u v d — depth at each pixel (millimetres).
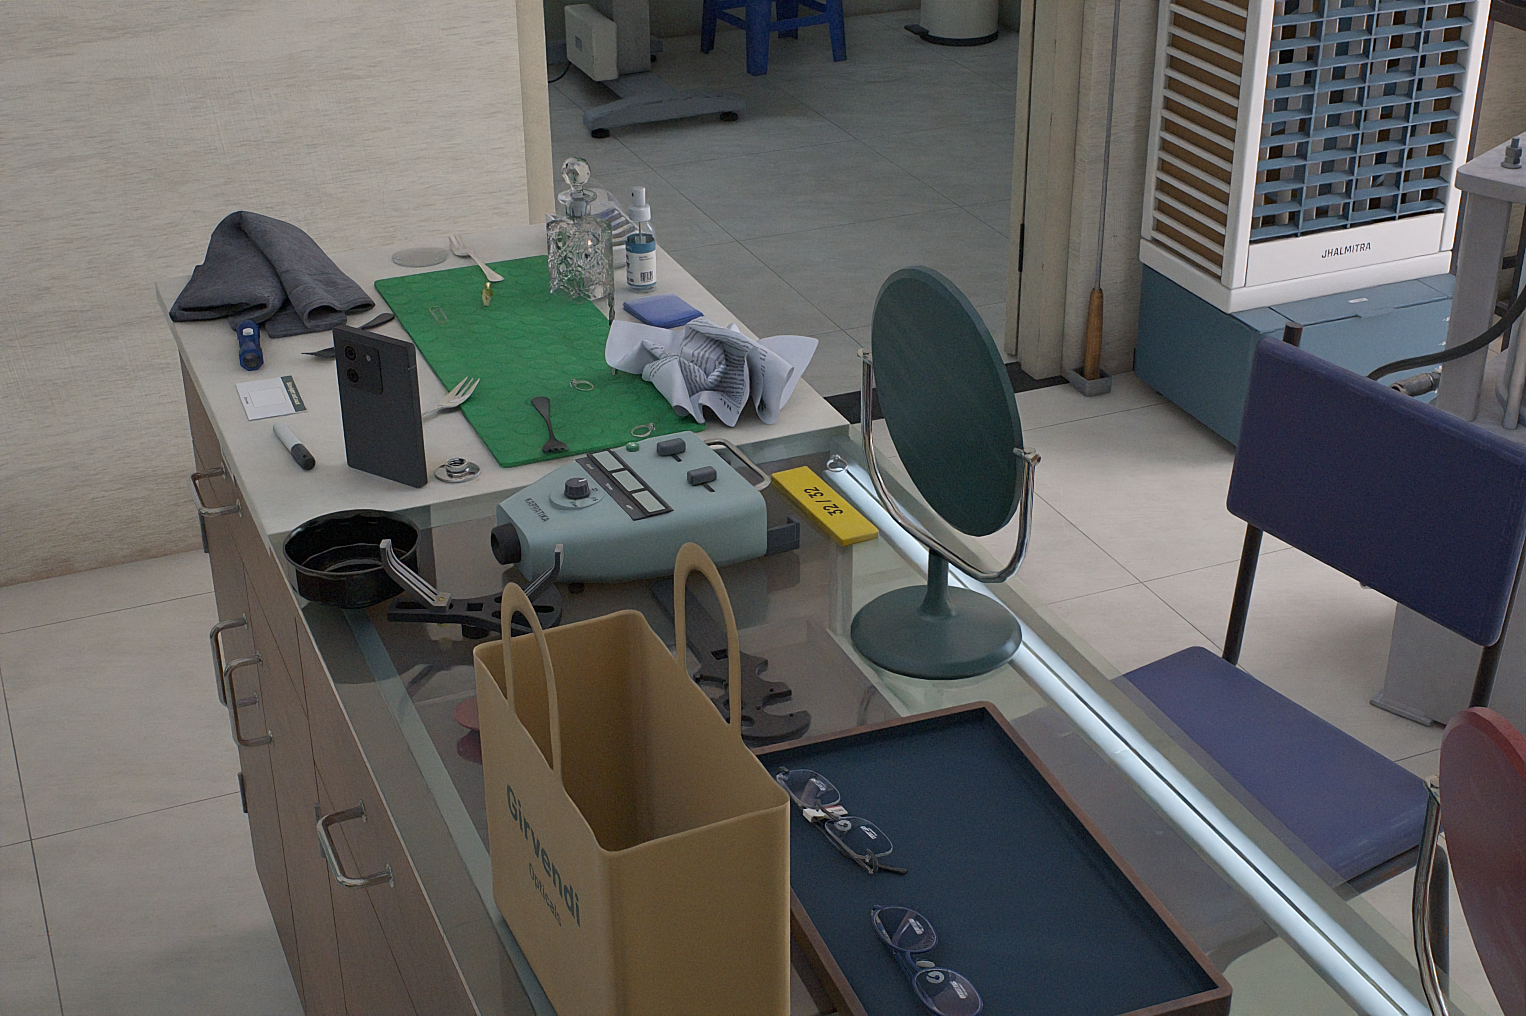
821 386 4234
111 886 2804
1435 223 3953
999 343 4424
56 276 3341
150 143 3310
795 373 2021
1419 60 3774
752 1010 1168
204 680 3262
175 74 3279
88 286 3368
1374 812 2193
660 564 1694
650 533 1679
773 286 4724
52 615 3443
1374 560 2244
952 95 6044
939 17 6489
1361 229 3887
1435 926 2293
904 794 1433
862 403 1635
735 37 6629
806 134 5725
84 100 3242
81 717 3171
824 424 1977
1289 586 3497
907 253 4904
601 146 5645
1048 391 4204
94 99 3247
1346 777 2250
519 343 2143
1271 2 3588
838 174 5420
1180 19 3832
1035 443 3992
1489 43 4150
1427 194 3978
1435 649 3071
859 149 5604
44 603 3479
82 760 3069
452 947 1319
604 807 1352
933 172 5429
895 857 1370
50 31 3179
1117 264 4160
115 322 3411
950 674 1572
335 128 3417
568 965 1198
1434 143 3868
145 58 3251
